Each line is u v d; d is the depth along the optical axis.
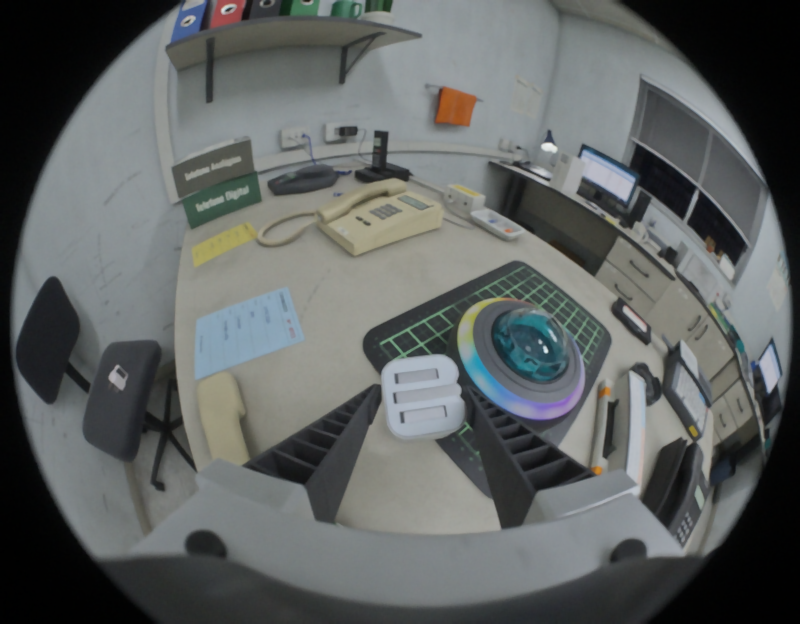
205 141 0.471
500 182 1.634
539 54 0.768
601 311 0.365
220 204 0.464
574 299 0.370
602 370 0.273
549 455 0.064
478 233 0.489
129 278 0.525
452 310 0.316
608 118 0.890
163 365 0.843
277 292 0.314
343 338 0.274
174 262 0.662
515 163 1.349
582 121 1.089
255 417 0.199
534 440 0.073
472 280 0.365
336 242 0.410
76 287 0.298
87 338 0.412
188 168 0.339
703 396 0.188
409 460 0.193
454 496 0.172
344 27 0.292
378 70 0.620
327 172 0.621
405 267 0.375
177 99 0.276
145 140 0.290
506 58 0.760
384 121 0.836
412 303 0.323
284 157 0.703
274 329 0.272
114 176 0.267
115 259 0.435
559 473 0.054
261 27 0.175
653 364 0.288
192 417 0.182
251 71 0.378
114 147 0.195
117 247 0.422
